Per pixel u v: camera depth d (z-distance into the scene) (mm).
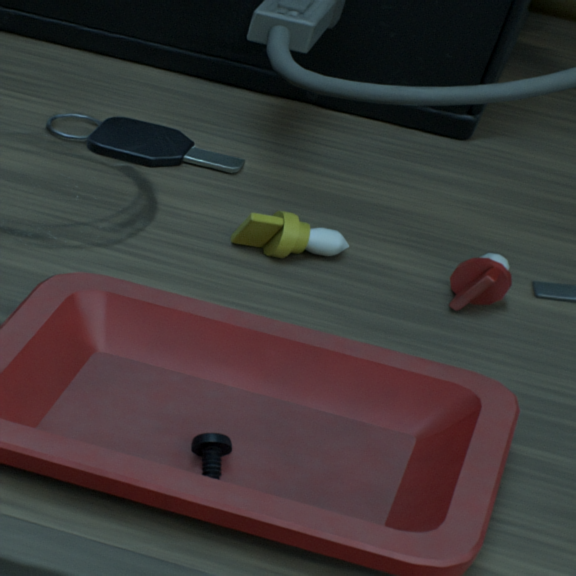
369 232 431
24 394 330
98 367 351
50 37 511
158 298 359
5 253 393
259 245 412
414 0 466
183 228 418
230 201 435
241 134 474
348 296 399
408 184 460
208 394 348
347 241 424
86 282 360
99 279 362
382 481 329
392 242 427
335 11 465
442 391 346
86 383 345
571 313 407
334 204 442
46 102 474
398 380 347
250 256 410
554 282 421
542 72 553
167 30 497
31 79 487
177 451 328
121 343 357
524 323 400
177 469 305
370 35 477
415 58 478
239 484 321
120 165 444
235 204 434
